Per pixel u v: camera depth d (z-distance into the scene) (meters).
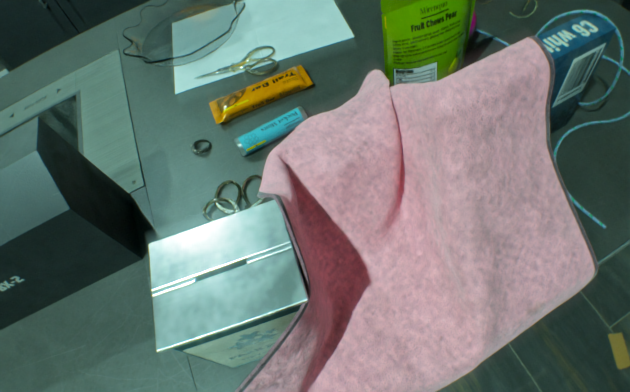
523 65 0.252
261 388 0.223
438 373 0.273
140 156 0.436
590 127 0.362
